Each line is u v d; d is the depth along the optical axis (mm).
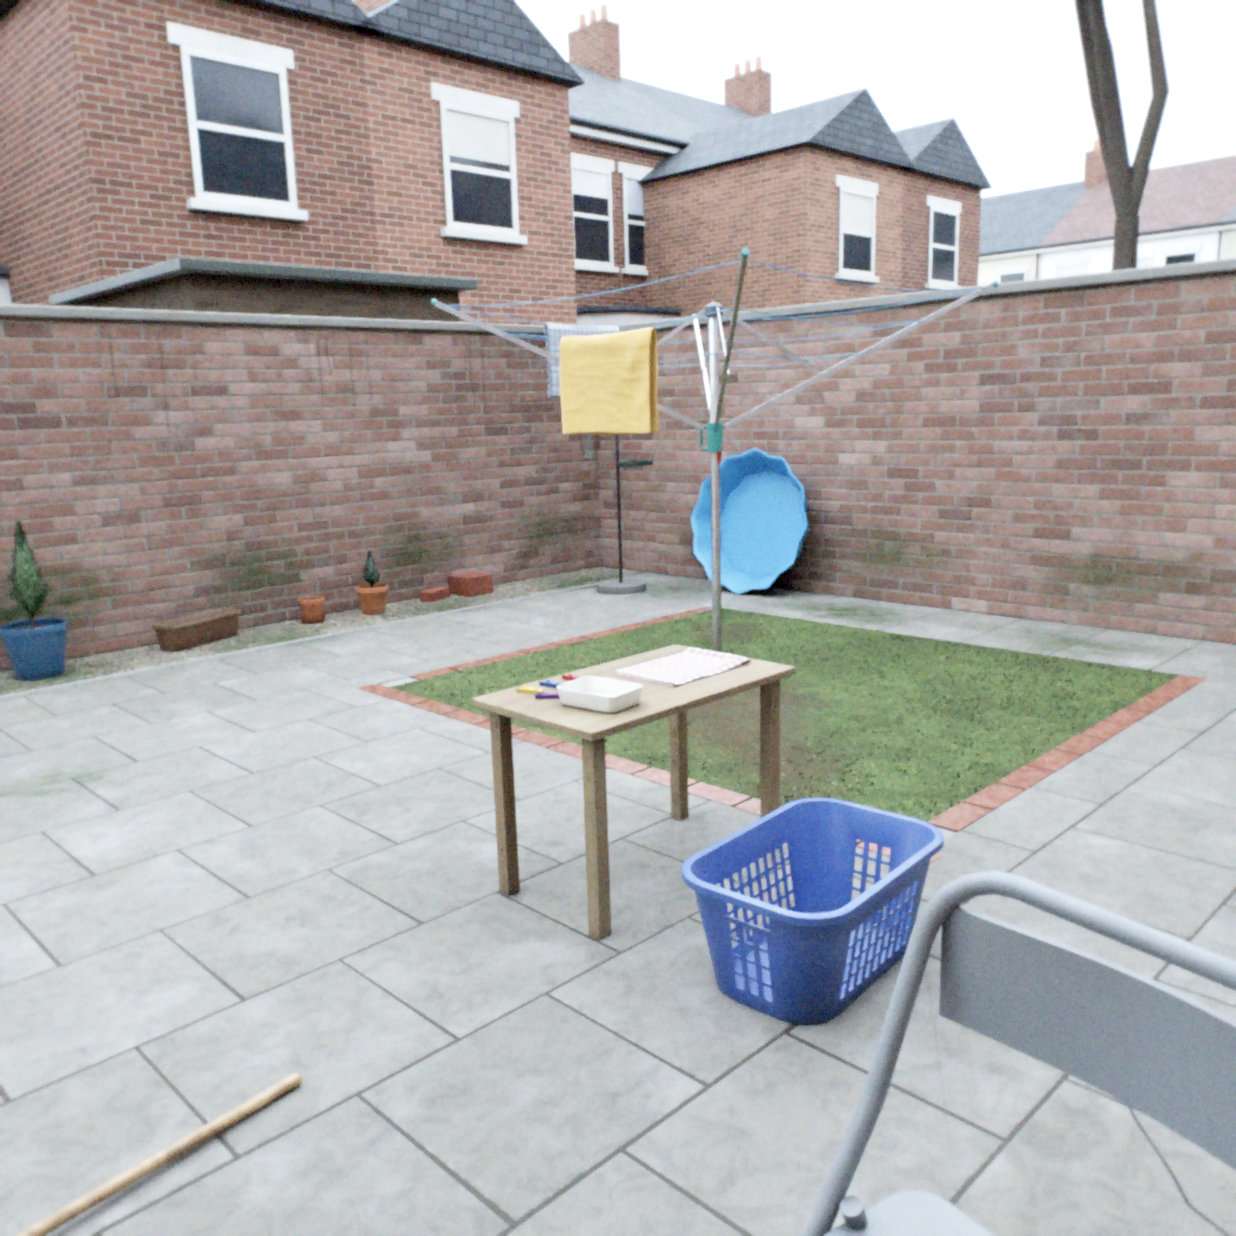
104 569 5625
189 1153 1786
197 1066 2026
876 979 2244
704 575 7465
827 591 6734
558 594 7039
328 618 6451
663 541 7697
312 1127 1841
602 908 2449
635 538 7900
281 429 6232
